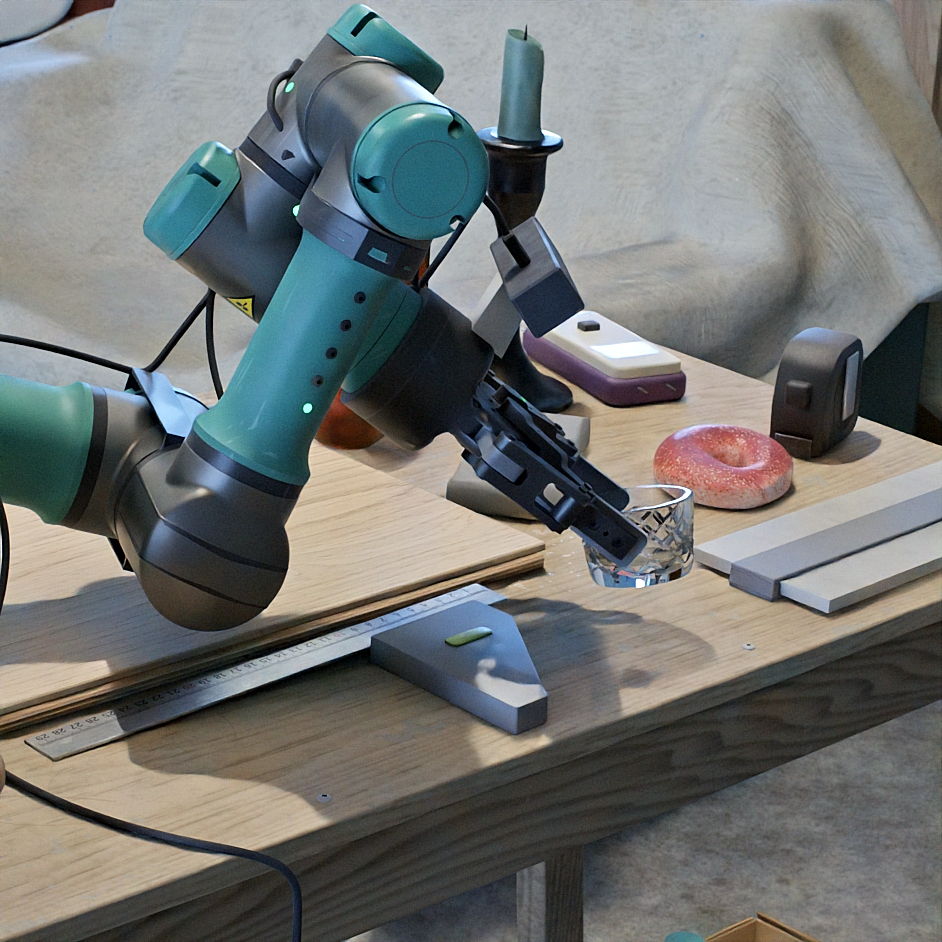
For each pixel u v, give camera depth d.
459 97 3.333
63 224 3.442
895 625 1.572
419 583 1.539
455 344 1.446
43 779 1.319
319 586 1.522
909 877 2.985
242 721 1.392
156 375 1.495
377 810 1.316
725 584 1.599
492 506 1.671
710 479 1.708
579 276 2.887
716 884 2.949
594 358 1.899
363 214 1.322
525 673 1.425
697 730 1.488
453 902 2.881
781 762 1.551
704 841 3.040
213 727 1.384
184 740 1.368
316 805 1.312
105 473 1.418
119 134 3.627
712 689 1.470
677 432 1.760
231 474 1.348
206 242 1.417
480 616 1.488
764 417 1.882
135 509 1.376
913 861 3.021
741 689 1.488
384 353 1.439
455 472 1.746
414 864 1.361
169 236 1.420
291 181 1.414
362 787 1.332
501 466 1.424
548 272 1.403
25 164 3.525
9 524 1.580
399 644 1.453
